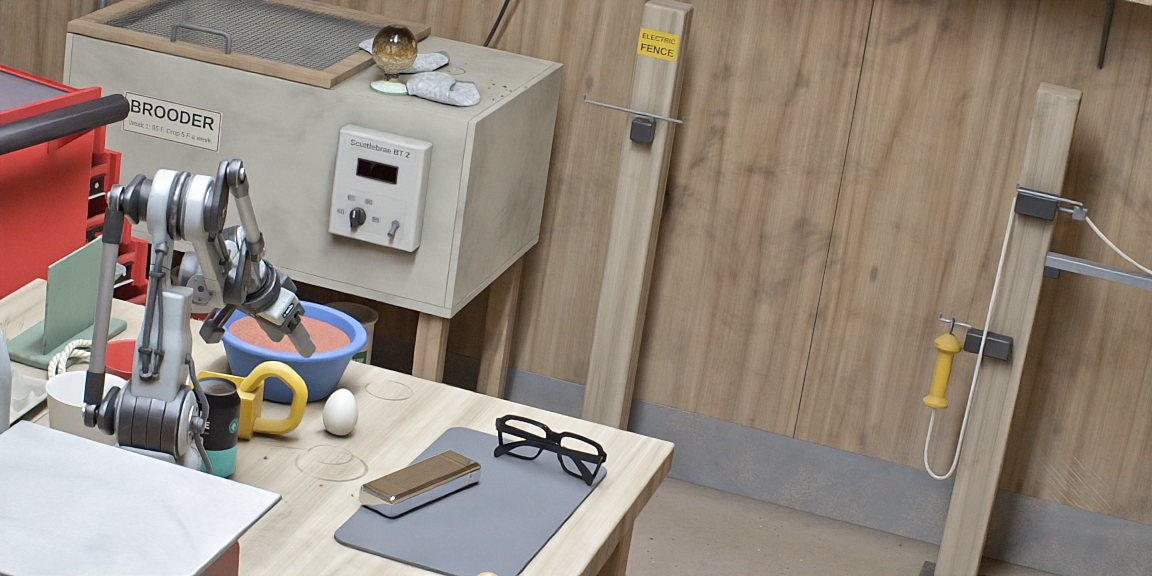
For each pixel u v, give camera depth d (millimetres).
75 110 3172
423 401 2806
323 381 2732
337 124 4033
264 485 2524
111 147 4179
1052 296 4416
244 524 1837
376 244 4076
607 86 4562
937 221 4442
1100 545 4528
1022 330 4233
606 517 2575
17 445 1906
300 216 4105
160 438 2122
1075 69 4278
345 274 4111
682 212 4591
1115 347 4407
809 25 4407
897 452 4601
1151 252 4333
